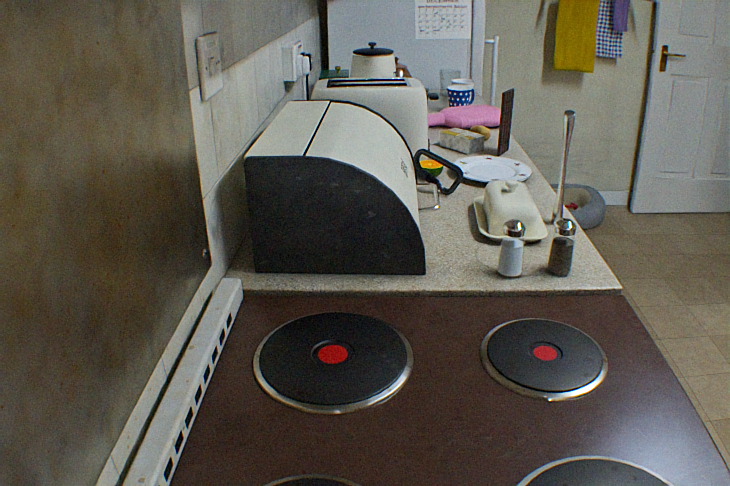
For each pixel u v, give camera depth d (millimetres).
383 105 1179
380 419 575
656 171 3157
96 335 447
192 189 699
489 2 2933
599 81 3085
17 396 329
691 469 477
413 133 1209
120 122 492
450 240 942
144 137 548
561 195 970
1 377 313
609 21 2844
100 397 448
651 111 2987
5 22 309
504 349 665
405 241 814
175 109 632
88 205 437
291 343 686
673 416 548
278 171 779
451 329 720
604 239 2959
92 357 438
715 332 2125
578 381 604
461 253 899
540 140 3260
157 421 523
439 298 789
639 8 2882
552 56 3041
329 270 842
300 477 499
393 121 1193
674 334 2139
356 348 676
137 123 530
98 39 440
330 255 831
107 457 451
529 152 3295
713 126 3011
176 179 642
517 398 596
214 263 807
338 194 788
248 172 782
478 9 1991
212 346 643
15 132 333
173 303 632
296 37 1540
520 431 550
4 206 324
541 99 3153
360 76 1532
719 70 2862
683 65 2862
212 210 797
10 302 329
